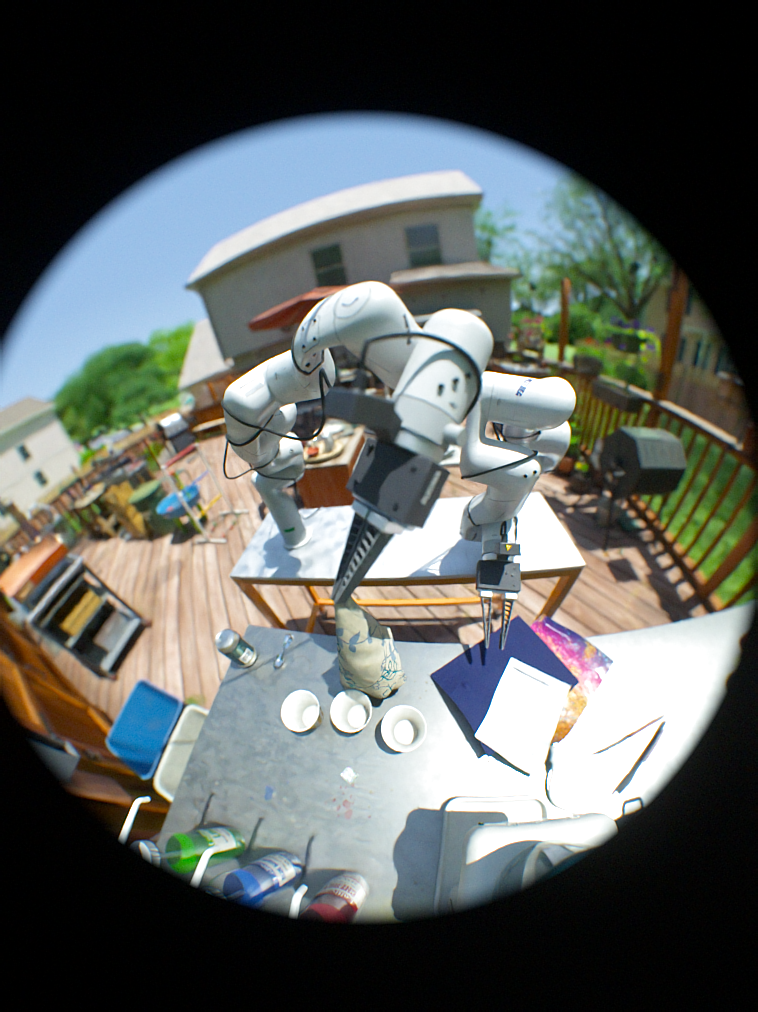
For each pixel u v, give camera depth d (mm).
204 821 296
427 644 570
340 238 5472
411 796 330
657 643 386
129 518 2779
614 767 252
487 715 388
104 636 1446
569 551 647
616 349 1244
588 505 1979
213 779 372
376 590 1789
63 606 1270
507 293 4000
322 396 320
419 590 1717
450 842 245
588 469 2218
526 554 680
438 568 715
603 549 1565
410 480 217
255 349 8379
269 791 358
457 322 187
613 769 250
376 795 340
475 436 394
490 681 461
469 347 191
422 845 256
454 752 378
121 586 2335
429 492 222
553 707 385
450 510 907
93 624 1603
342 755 409
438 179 4519
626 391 1591
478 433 394
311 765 398
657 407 1330
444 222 4756
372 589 1802
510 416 360
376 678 386
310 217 5283
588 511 1917
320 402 4041
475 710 401
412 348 237
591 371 2095
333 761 401
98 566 2788
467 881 111
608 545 1590
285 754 419
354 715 469
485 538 533
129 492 2817
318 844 274
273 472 691
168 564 2508
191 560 2494
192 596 2060
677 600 1064
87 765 475
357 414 169
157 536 3062
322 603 1544
